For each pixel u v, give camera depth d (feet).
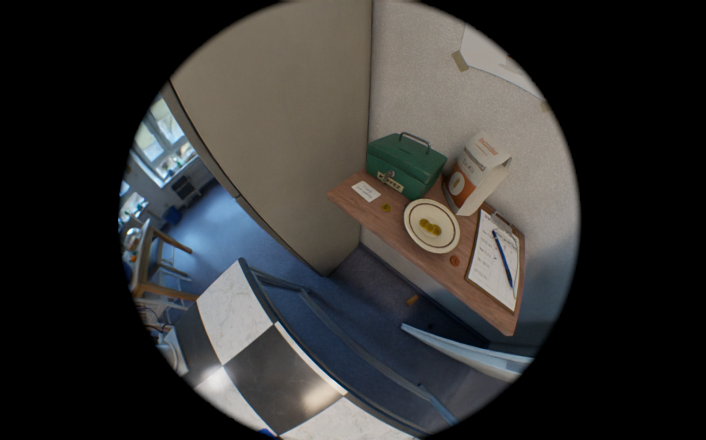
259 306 0.957
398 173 0.836
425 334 1.653
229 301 0.946
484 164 0.511
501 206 0.799
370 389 1.851
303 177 1.112
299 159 0.969
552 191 0.367
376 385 1.908
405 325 2.503
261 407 0.405
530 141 0.374
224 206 5.169
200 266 3.497
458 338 2.319
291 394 0.538
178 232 4.369
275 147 0.763
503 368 0.323
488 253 0.641
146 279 1.168
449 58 0.411
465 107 0.596
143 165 2.338
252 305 0.955
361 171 1.091
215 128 0.418
